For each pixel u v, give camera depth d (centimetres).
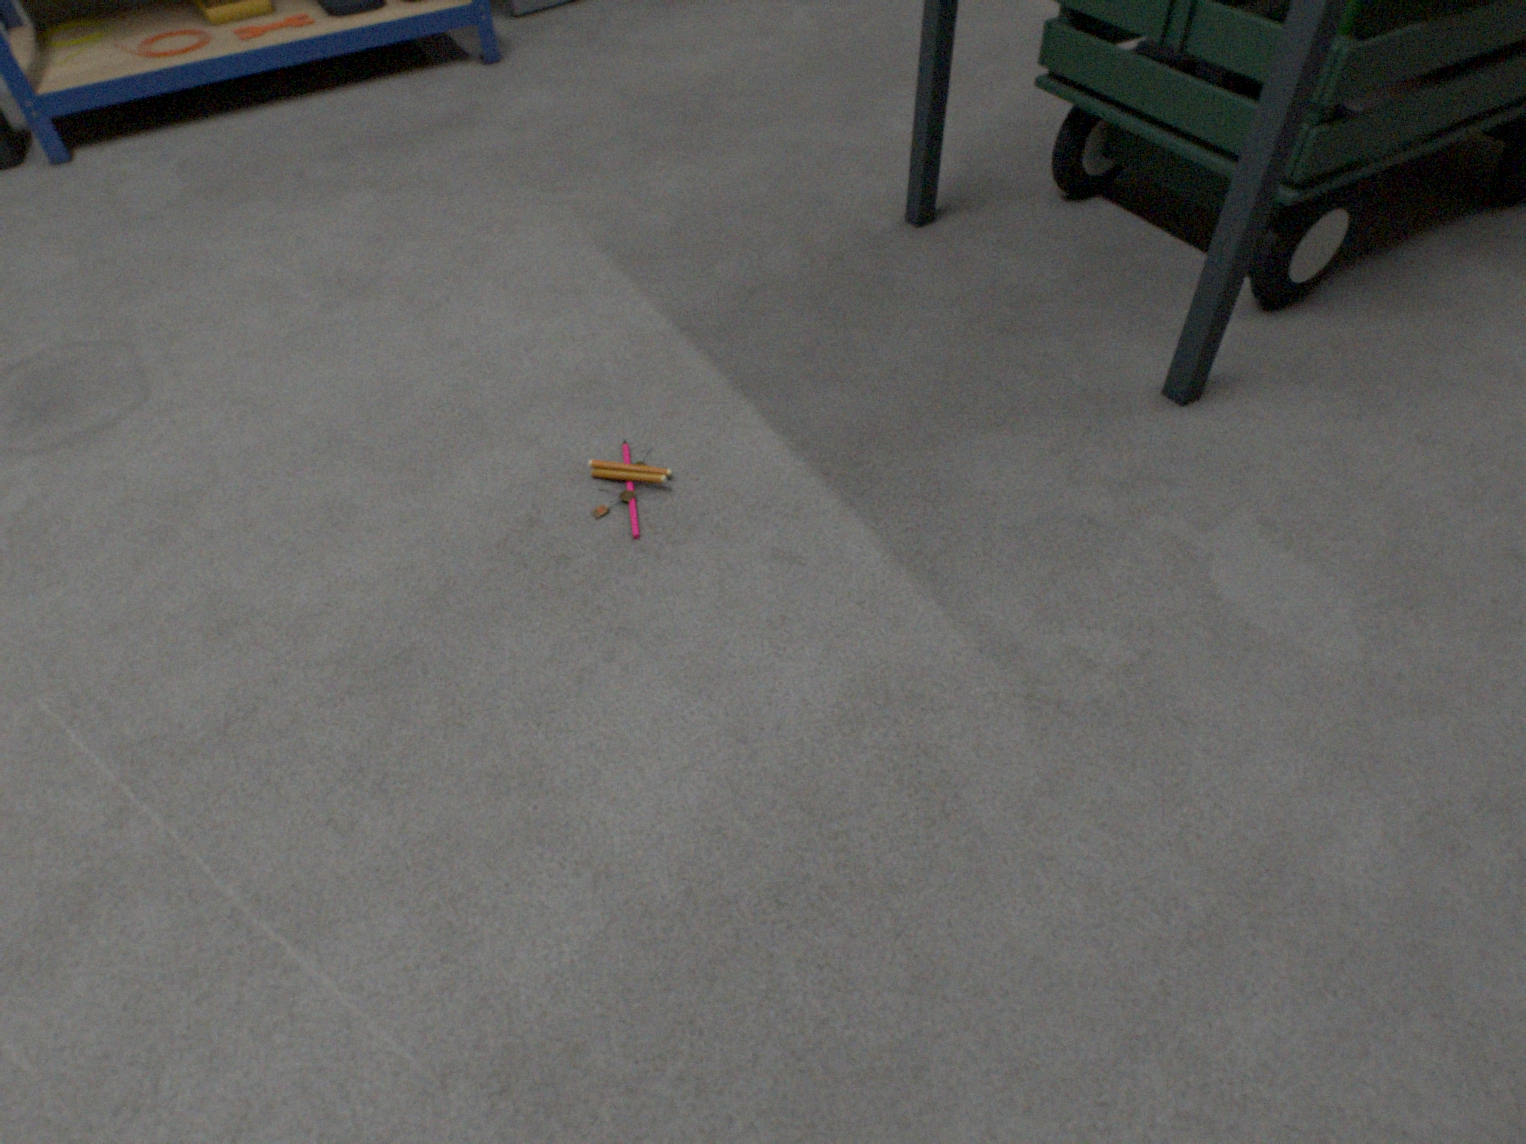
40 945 79.1
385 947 77.9
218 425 125.8
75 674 98.3
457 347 136.1
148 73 181.1
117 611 104.0
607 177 170.7
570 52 213.3
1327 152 113.8
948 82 139.9
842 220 157.1
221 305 146.0
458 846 83.8
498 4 237.4
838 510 110.7
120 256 157.5
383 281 149.1
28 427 127.0
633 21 225.5
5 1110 70.7
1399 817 82.4
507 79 203.8
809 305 140.2
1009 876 80.1
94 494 117.3
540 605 102.4
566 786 87.4
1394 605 98.3
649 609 101.5
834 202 161.4
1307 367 125.9
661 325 138.0
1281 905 77.6
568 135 183.4
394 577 106.0
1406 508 107.6
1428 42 110.4
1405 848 80.5
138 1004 75.5
